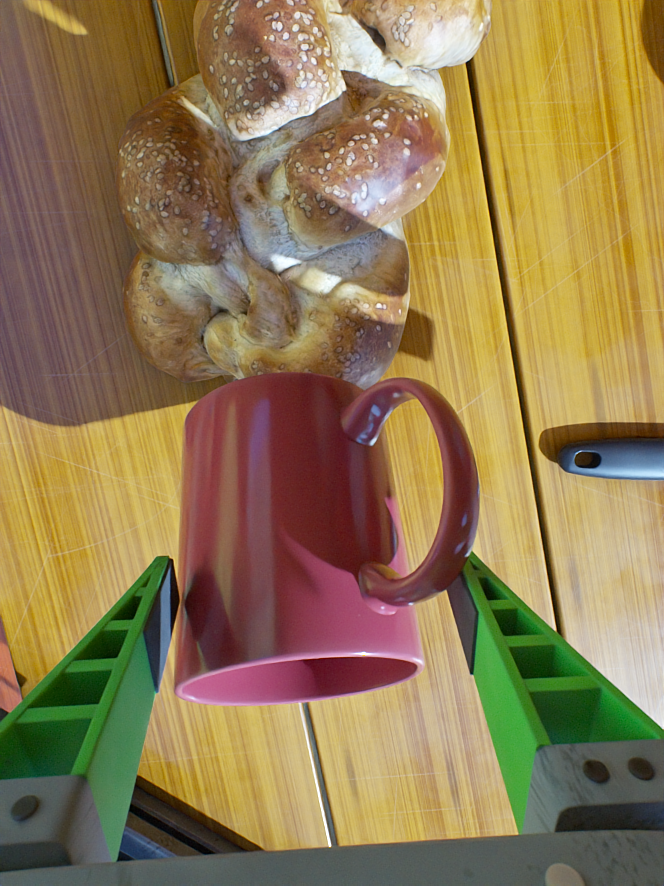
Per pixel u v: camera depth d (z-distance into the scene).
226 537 0.190
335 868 0.097
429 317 0.315
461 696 0.338
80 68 0.294
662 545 0.335
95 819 0.122
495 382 0.321
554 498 0.329
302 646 0.169
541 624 0.154
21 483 0.312
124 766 0.140
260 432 0.205
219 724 0.331
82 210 0.300
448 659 0.335
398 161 0.238
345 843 0.343
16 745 0.132
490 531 0.329
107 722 0.130
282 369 0.260
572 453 0.317
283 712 0.333
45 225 0.300
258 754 0.334
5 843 0.107
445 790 0.343
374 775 0.340
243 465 0.200
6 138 0.295
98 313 0.306
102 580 0.320
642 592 0.337
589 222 0.315
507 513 0.328
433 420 0.183
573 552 0.333
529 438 0.327
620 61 0.307
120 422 0.312
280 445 0.202
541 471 0.327
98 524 0.316
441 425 0.181
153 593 0.171
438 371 0.318
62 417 0.310
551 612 0.336
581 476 0.328
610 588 0.336
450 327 0.316
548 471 0.327
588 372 0.323
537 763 0.121
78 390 0.309
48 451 0.311
